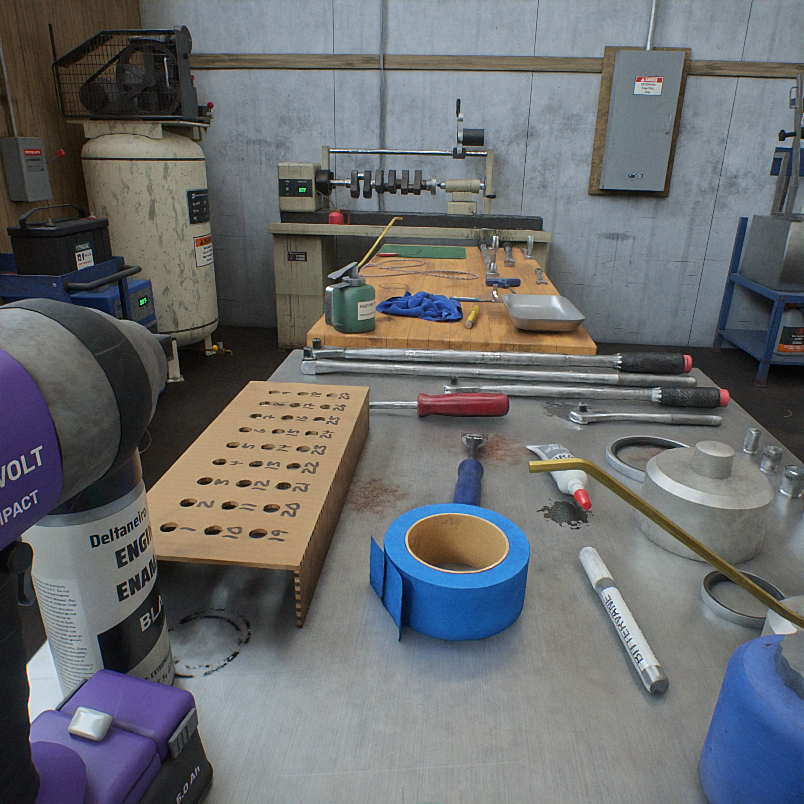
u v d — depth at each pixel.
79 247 2.110
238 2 3.699
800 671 0.291
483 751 0.359
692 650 0.437
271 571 0.511
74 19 3.135
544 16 3.591
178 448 2.625
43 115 2.950
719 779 0.319
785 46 3.535
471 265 1.960
